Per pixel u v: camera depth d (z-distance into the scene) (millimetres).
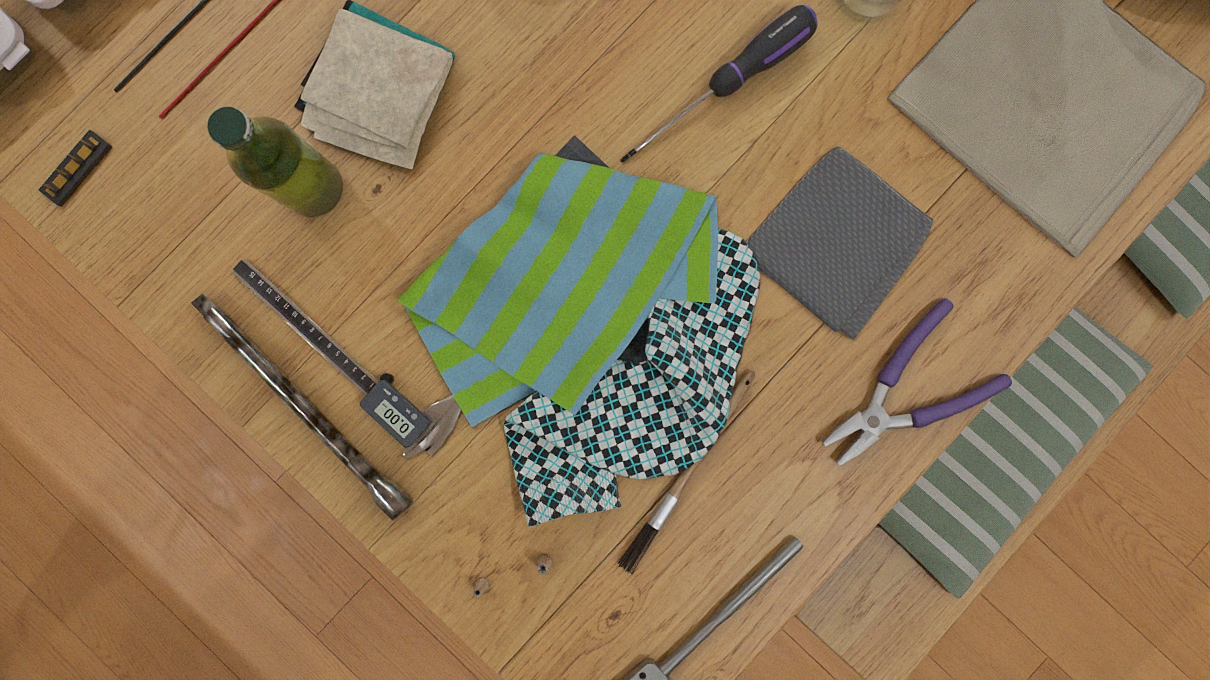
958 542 884
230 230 646
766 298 642
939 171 649
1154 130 645
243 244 645
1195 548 1370
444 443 635
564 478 614
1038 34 651
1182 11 657
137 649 1360
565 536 631
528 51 655
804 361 639
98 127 651
